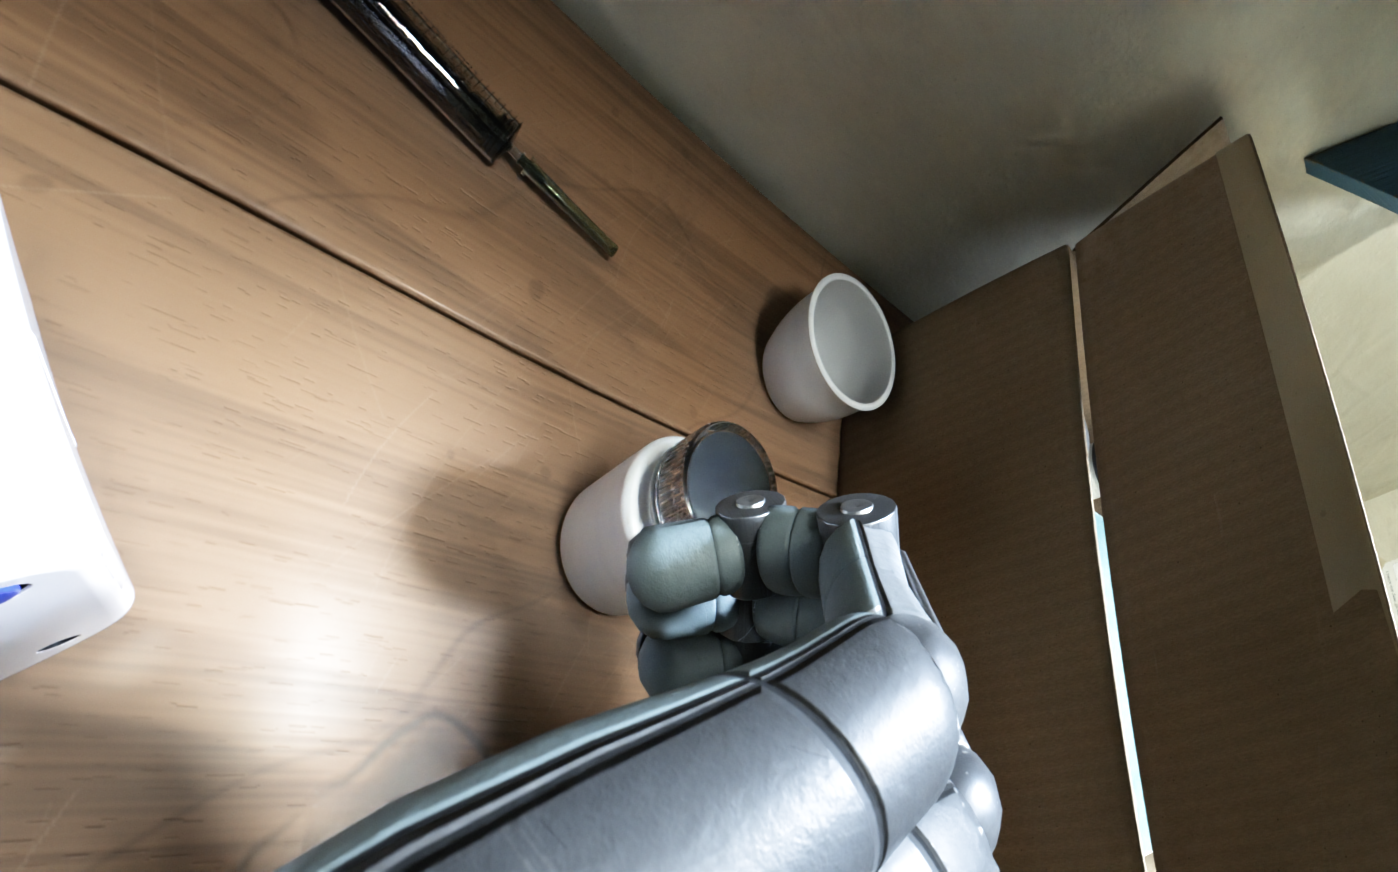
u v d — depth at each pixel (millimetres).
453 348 125
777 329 293
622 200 215
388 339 102
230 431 55
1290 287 268
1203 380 274
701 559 81
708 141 289
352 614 78
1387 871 172
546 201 172
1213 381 272
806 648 53
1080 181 419
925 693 58
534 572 142
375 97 99
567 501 163
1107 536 271
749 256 301
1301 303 263
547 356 165
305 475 72
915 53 300
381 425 97
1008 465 302
